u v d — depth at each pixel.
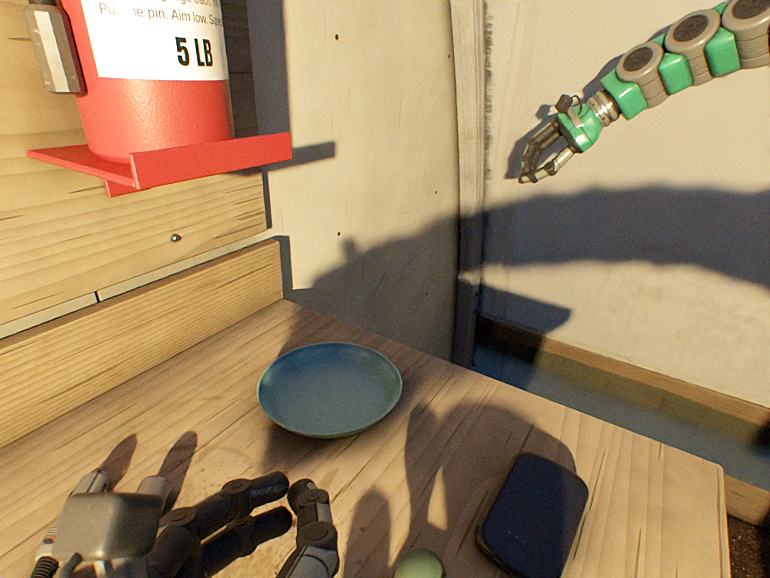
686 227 1.036
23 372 0.391
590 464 0.413
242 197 0.571
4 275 0.377
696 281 1.104
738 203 0.948
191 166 0.329
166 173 0.314
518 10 0.903
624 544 0.344
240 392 0.475
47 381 0.410
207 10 0.327
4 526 0.331
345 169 0.771
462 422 0.453
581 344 1.411
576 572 0.323
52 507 0.346
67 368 0.422
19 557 0.312
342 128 0.733
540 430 0.448
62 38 0.293
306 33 0.611
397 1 0.763
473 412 0.466
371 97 0.777
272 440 0.418
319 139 0.693
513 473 0.375
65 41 0.295
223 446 0.409
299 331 0.586
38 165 0.376
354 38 0.697
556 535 0.332
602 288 1.250
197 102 0.338
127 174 0.313
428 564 0.251
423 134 0.974
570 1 0.847
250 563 0.317
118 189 0.433
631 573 0.325
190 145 0.326
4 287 0.379
